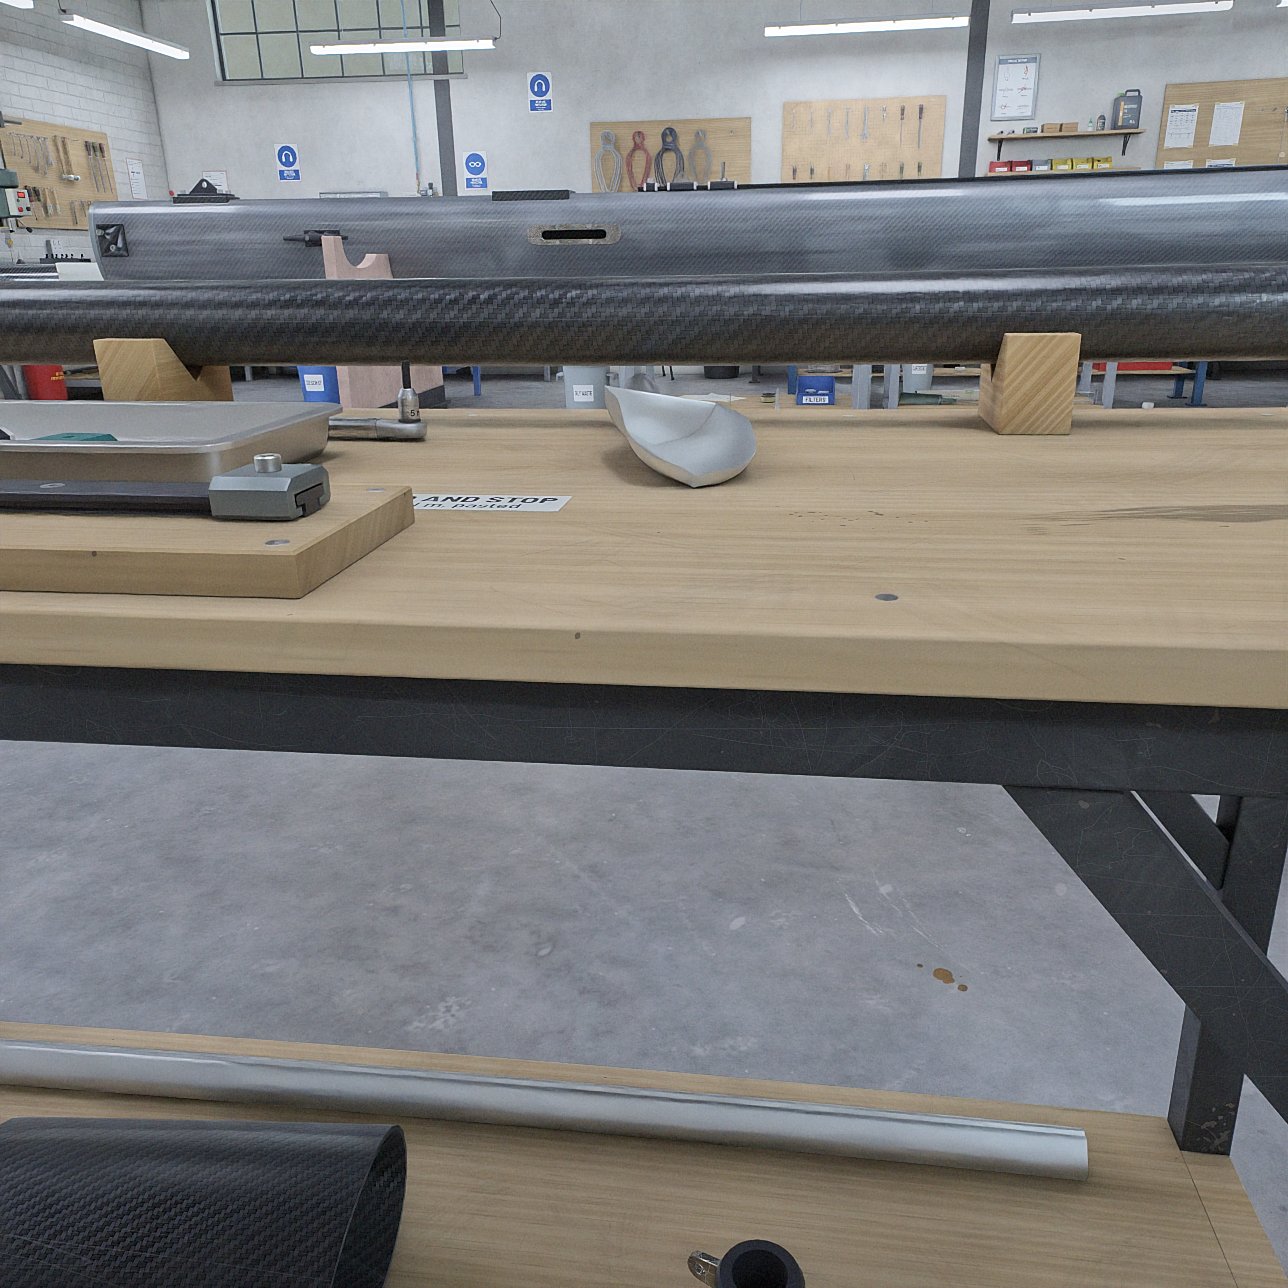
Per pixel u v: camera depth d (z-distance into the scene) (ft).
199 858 6.434
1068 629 1.137
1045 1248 2.839
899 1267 2.790
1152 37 28.348
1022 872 6.139
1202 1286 2.738
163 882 6.193
